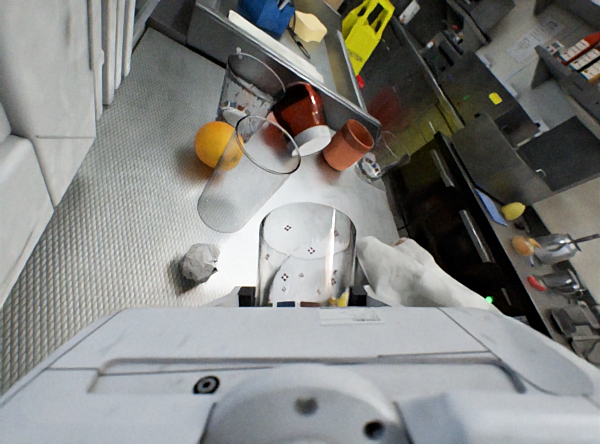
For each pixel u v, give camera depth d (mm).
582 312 977
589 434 53
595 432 54
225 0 703
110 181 267
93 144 276
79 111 181
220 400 67
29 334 183
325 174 518
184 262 247
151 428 62
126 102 325
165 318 113
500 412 56
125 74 338
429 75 1789
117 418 65
